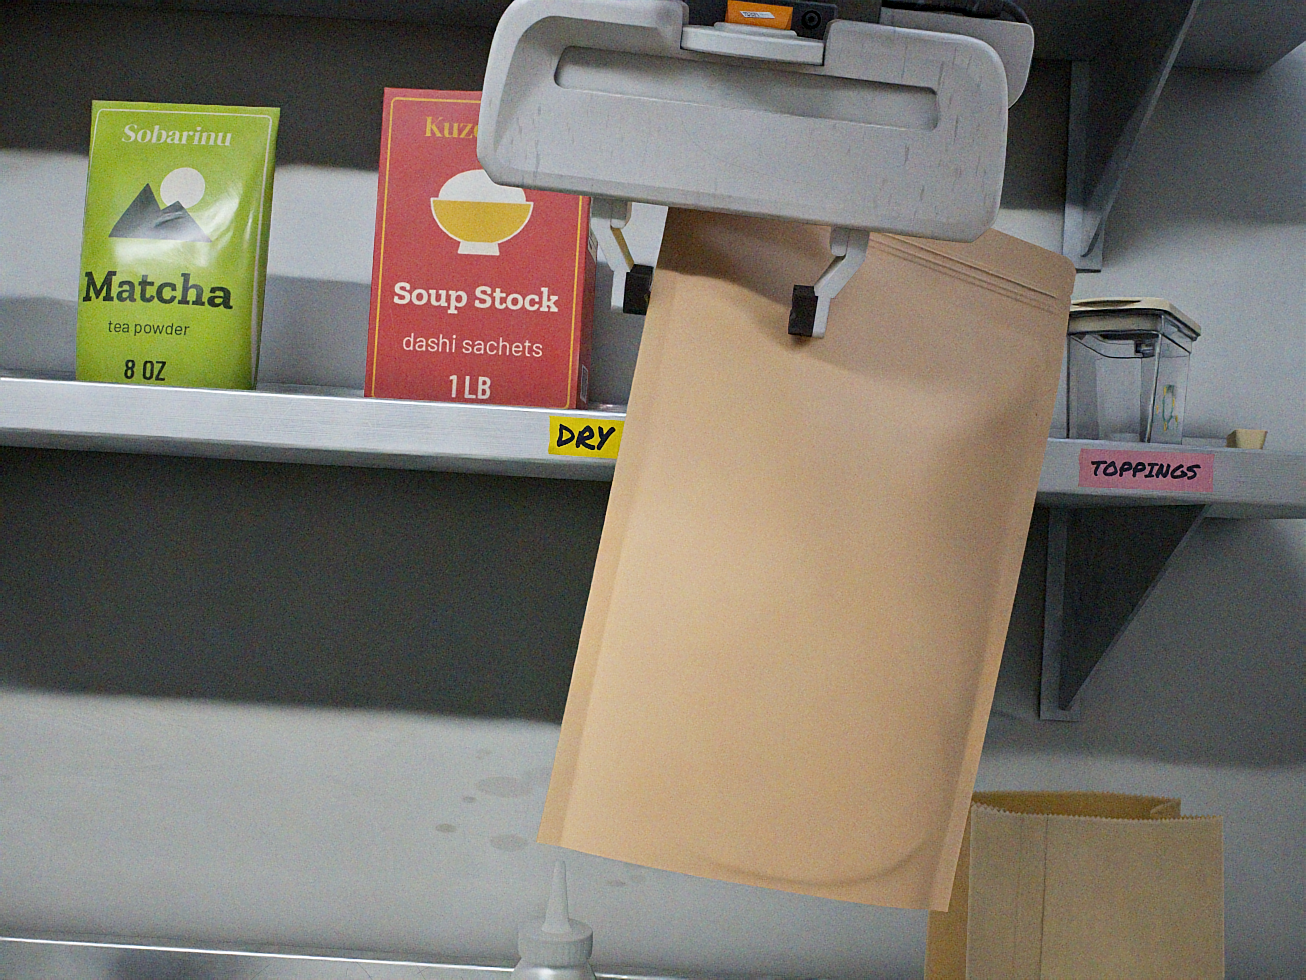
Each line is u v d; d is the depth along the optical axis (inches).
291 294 40.24
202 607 39.94
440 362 32.21
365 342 40.18
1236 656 39.80
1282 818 39.64
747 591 19.67
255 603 39.94
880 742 20.32
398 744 39.79
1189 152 40.29
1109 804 29.40
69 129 40.42
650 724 19.32
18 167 40.39
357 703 39.83
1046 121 40.34
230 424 28.67
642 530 19.81
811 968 39.54
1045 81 40.38
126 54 40.49
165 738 39.82
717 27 18.62
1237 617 39.83
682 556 19.70
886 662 20.36
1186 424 40.03
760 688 19.60
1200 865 27.02
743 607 19.63
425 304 32.28
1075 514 39.01
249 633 39.91
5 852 39.72
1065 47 39.21
